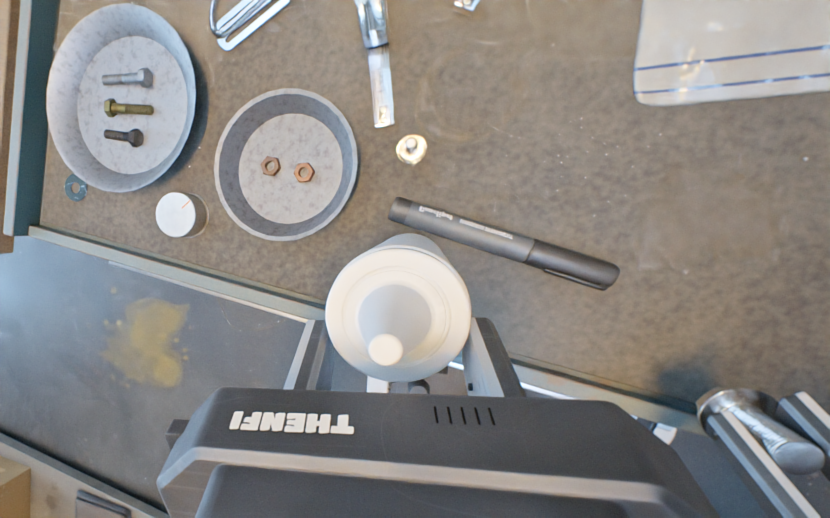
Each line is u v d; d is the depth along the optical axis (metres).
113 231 0.416
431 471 0.091
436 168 0.312
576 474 0.084
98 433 1.670
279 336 1.349
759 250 0.259
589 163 0.281
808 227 0.250
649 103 0.266
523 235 0.291
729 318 0.269
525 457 0.089
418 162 0.315
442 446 0.095
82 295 1.592
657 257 0.276
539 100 0.285
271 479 0.099
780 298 0.259
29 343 1.722
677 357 0.281
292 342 1.337
